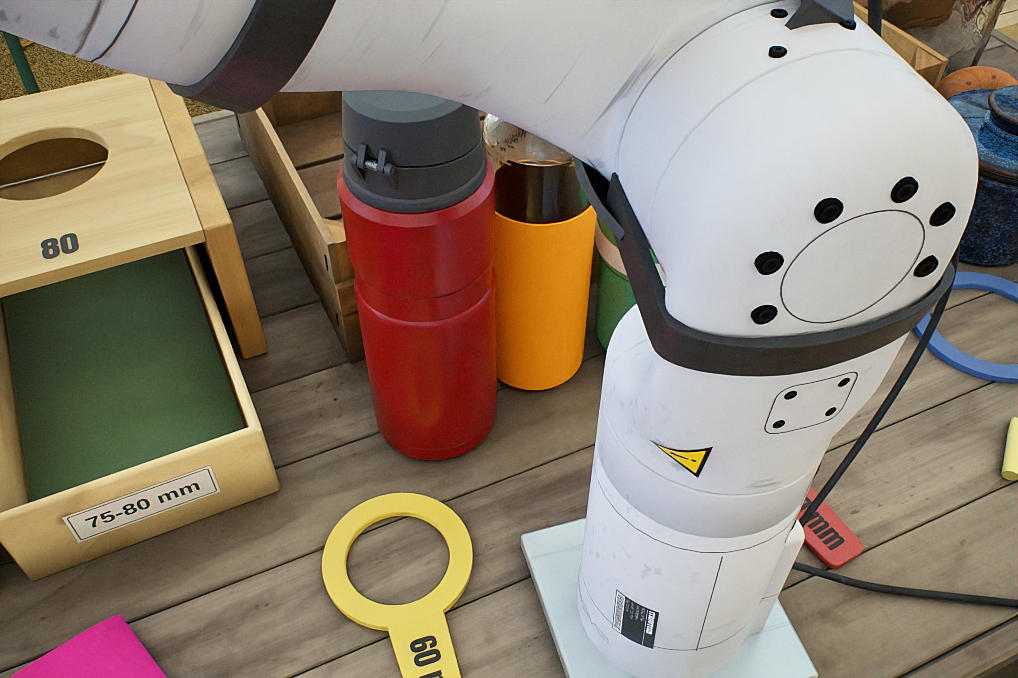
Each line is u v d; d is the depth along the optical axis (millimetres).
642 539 377
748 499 338
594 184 319
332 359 630
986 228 668
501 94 268
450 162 418
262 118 648
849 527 539
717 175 239
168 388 601
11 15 173
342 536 529
